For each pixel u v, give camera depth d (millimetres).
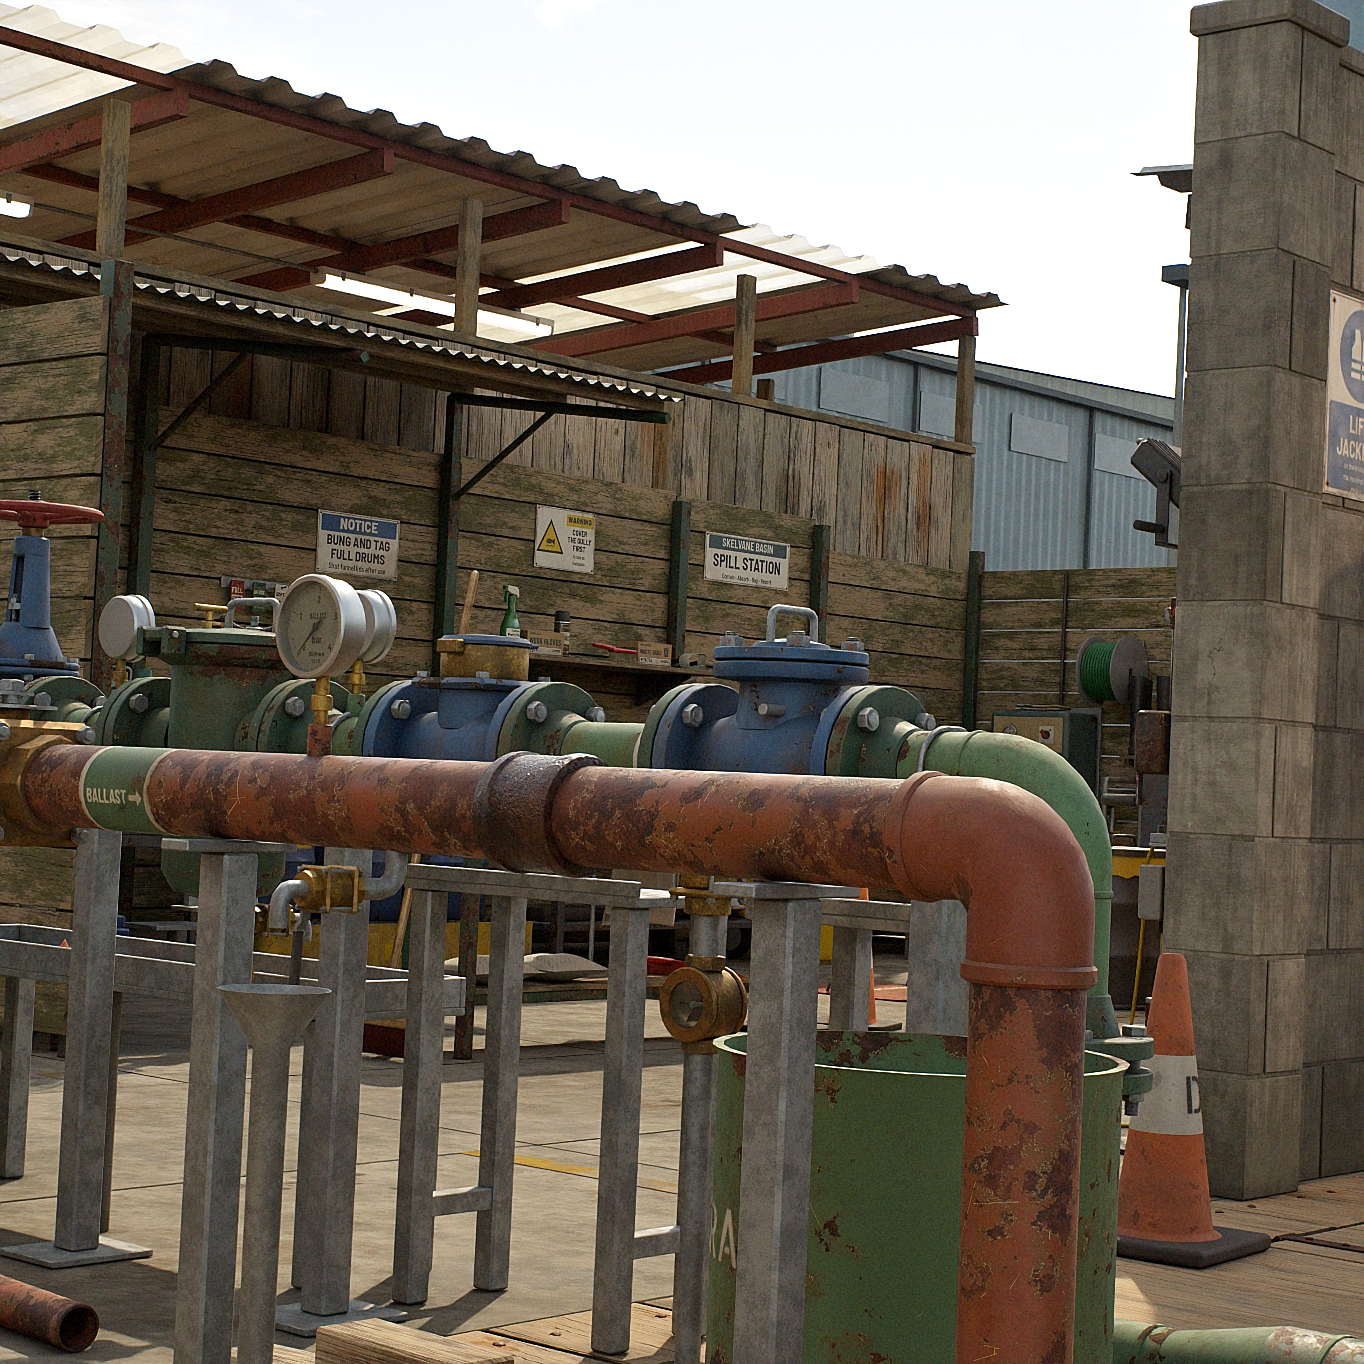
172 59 9420
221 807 2563
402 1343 2864
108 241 9345
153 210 11552
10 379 6713
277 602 3729
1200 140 5182
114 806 2682
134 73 9440
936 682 12964
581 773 2267
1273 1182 5068
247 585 9676
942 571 12996
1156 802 10009
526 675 3384
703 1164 3312
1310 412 5157
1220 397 5116
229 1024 2592
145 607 3907
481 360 8901
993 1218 1929
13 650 4034
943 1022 2852
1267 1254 4400
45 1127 5227
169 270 9522
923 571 12876
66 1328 3340
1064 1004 1934
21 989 4588
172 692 3700
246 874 2606
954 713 13084
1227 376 5109
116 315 6488
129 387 9391
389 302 13255
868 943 3381
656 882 7792
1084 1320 2311
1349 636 5416
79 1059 3886
